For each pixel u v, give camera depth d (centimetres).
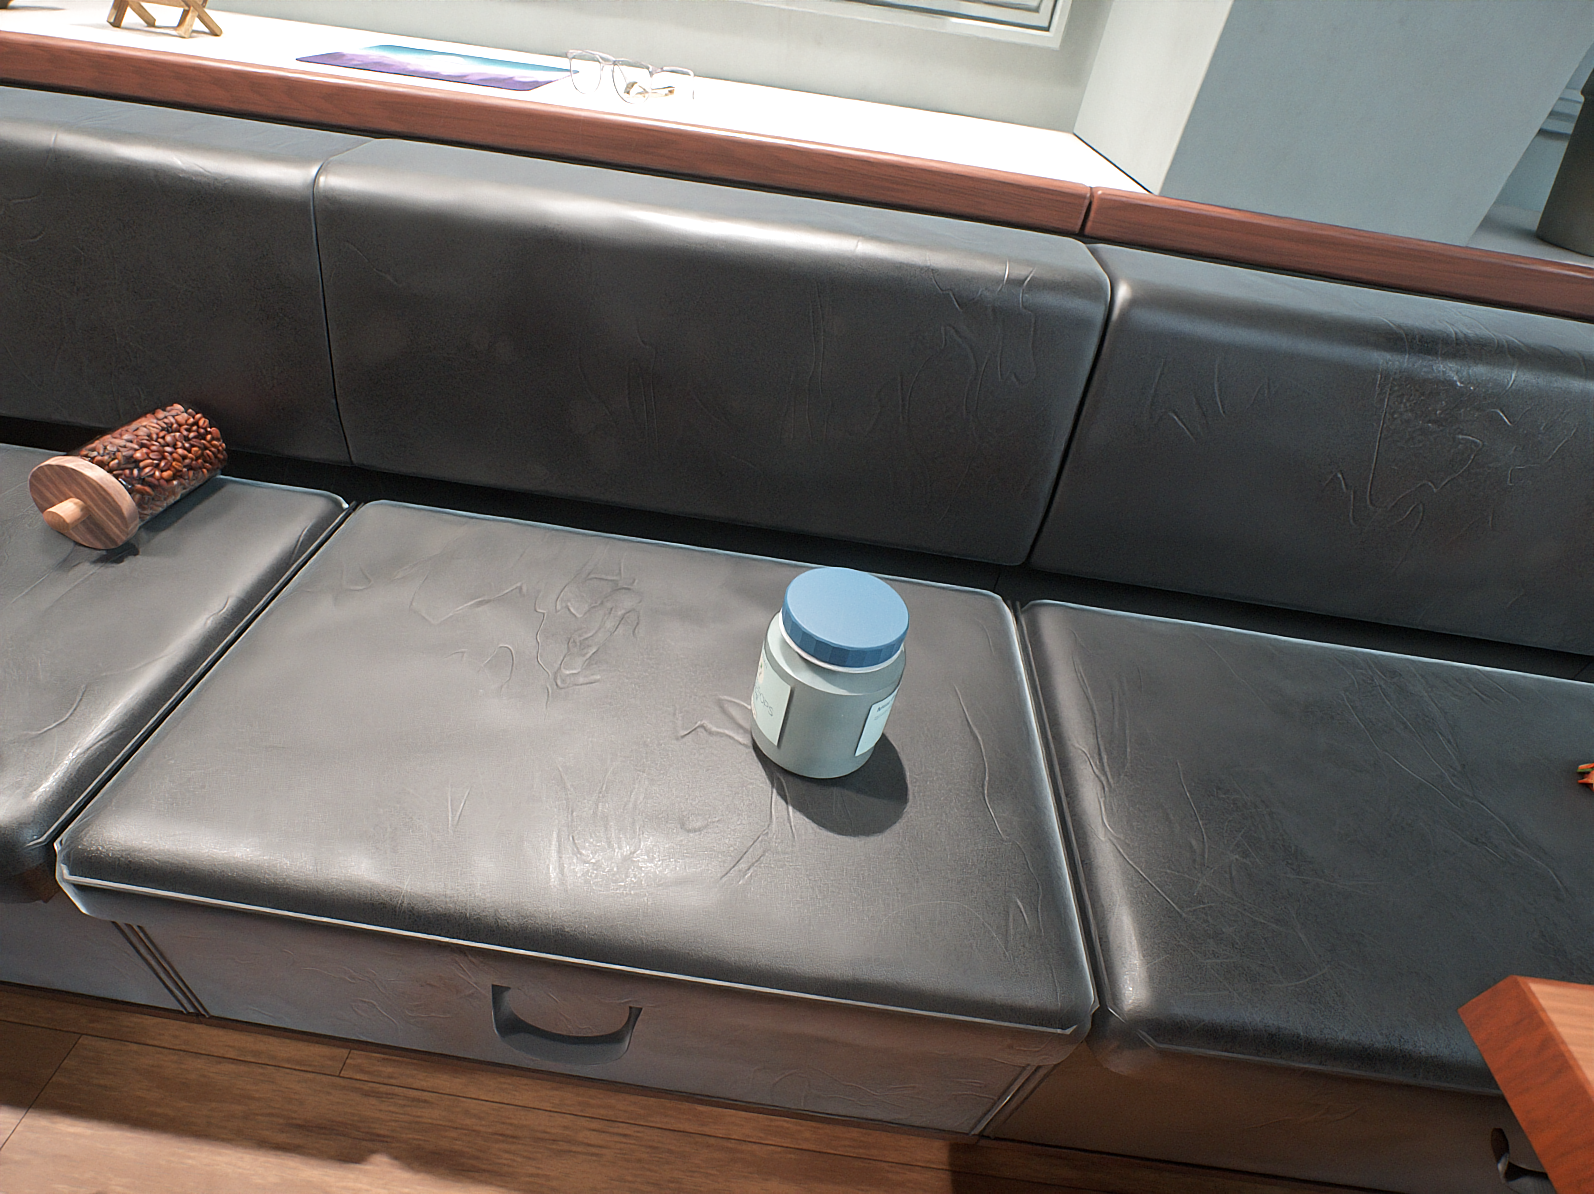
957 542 96.7
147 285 87.5
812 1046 73.2
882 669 68.0
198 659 77.5
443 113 93.6
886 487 92.9
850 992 59.9
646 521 109.4
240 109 95.3
